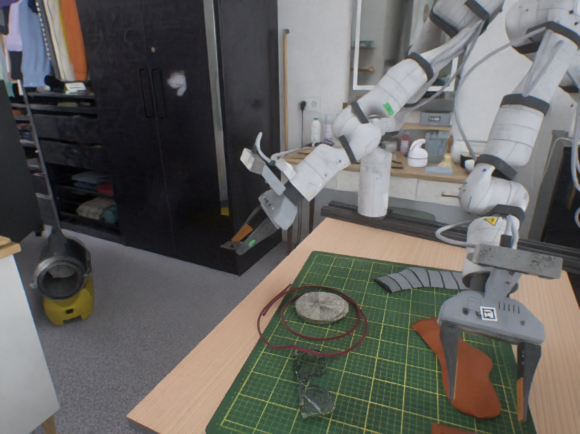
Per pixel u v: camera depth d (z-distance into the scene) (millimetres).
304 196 784
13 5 2505
